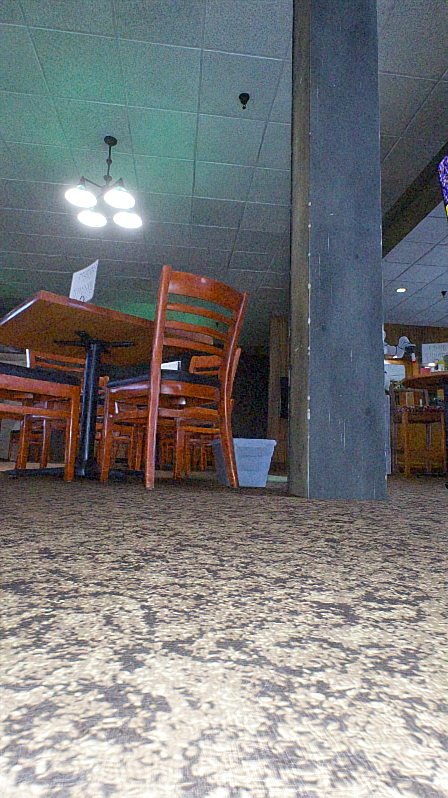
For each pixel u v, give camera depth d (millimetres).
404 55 3210
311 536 679
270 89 3539
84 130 4047
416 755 171
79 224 5691
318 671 238
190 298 8179
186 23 3024
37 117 3910
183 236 5914
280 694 213
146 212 5366
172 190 4909
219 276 7163
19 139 4190
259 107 3721
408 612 339
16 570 426
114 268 6984
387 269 6713
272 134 4024
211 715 194
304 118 1685
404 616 330
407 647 274
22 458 2138
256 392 11439
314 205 1567
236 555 525
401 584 419
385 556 546
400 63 3274
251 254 6366
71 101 3721
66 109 3809
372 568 481
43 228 5820
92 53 3273
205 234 5844
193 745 173
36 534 622
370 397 1490
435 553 576
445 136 3981
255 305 8438
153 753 168
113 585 386
